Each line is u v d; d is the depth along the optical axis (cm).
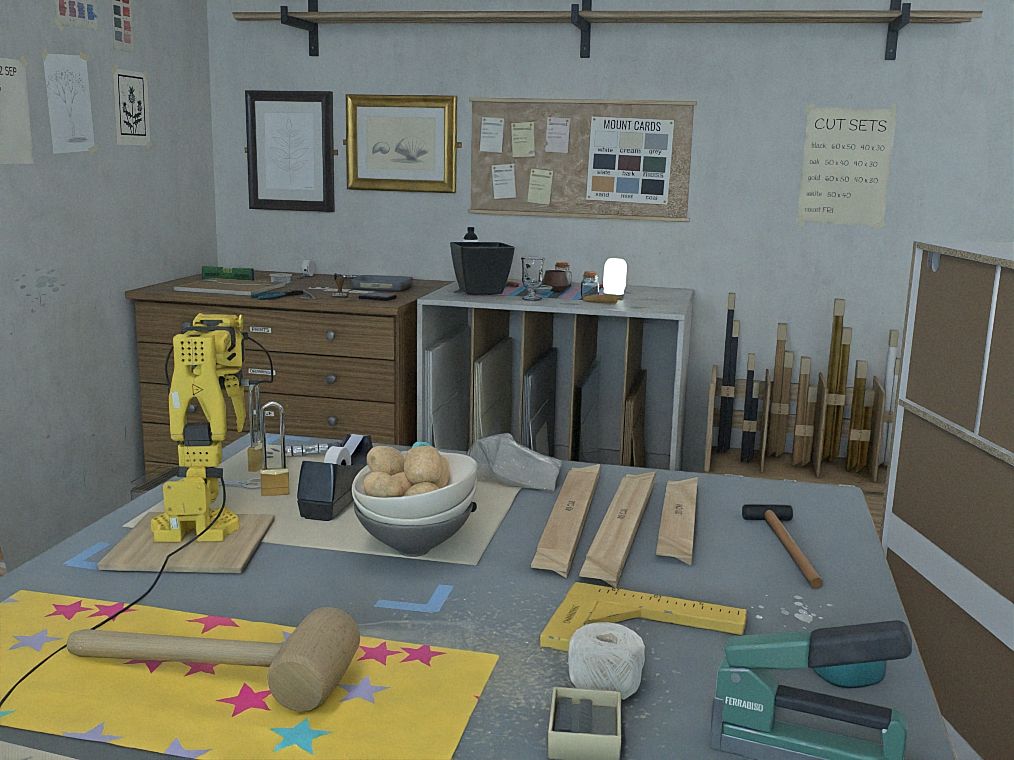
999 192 338.1
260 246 402.4
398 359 330.6
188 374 128.8
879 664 97.2
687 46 349.9
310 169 389.1
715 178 357.7
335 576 119.3
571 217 372.2
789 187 352.8
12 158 287.4
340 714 90.4
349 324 329.7
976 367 196.6
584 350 346.4
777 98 347.1
